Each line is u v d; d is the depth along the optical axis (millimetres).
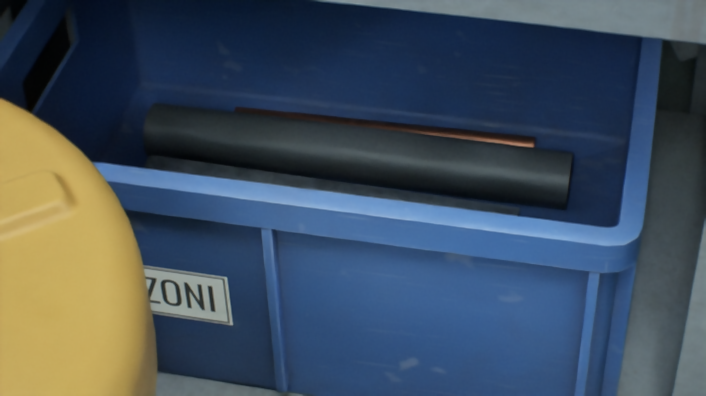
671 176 1050
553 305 809
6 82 892
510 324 827
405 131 1067
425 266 811
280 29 1075
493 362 851
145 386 591
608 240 759
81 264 601
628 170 798
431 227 776
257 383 911
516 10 660
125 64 1100
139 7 1089
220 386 917
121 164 1070
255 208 795
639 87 852
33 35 923
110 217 624
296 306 855
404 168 1014
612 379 852
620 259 765
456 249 783
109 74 1069
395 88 1089
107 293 589
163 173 807
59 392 550
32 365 561
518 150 1008
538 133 1083
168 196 803
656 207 1026
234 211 800
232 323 877
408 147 1015
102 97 1061
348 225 788
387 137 1021
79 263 601
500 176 1002
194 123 1042
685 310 953
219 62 1108
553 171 996
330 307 850
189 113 1047
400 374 876
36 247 609
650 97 845
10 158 652
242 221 804
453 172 1008
